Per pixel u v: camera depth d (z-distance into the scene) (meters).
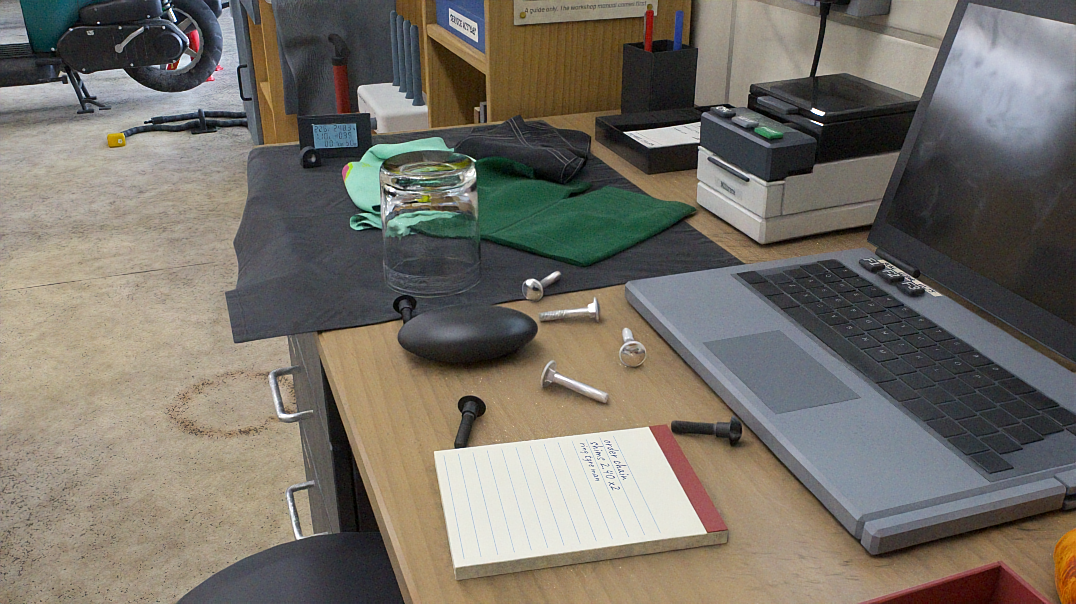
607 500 0.538
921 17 0.957
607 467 0.566
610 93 1.356
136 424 1.971
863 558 0.508
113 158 3.606
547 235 0.892
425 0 1.549
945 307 0.736
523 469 0.565
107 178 3.394
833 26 1.086
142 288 2.565
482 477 0.558
